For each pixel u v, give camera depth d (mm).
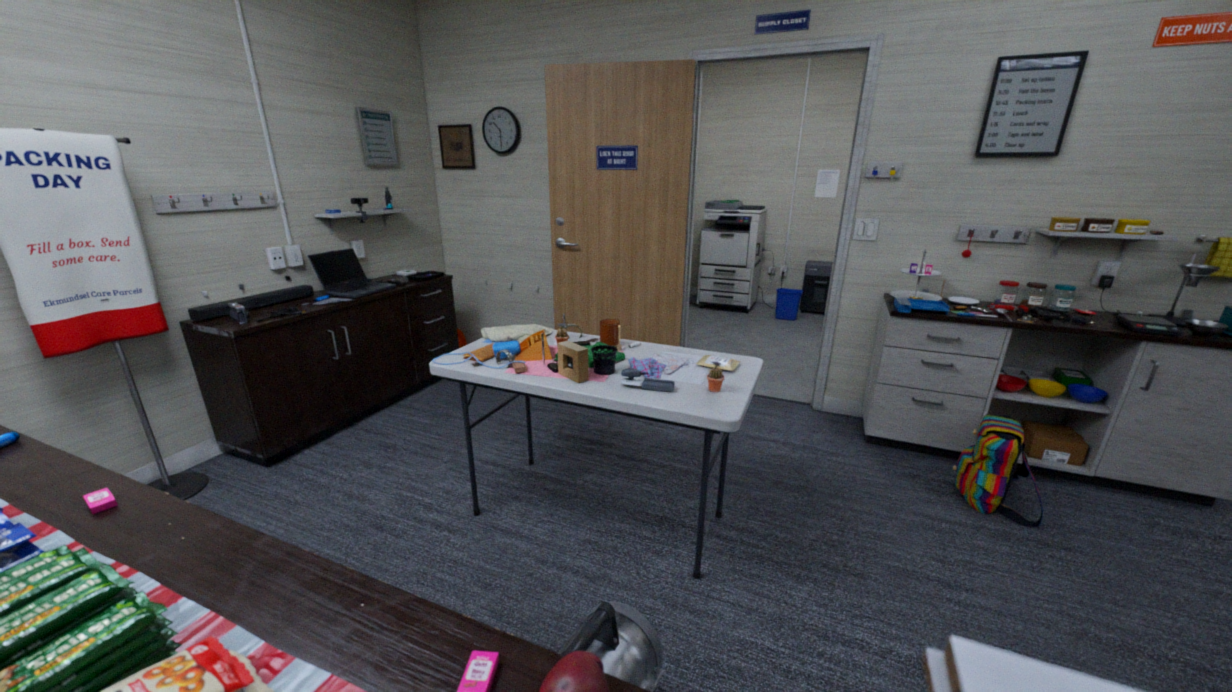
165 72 2264
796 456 2709
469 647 585
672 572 1916
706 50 2833
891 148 2649
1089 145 2343
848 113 5029
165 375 2429
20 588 538
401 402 3319
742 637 1649
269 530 2128
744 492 2400
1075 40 2250
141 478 2395
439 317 3524
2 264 1898
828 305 3058
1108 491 2423
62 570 563
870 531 2142
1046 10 2256
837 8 2550
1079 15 2221
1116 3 2165
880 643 1630
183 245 2421
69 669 475
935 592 1831
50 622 501
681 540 2083
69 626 515
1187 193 2266
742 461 2659
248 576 686
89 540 751
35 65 1903
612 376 1839
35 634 491
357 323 2905
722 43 2801
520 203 3632
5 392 1953
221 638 594
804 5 2599
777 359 4128
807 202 5434
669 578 1887
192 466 2585
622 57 3034
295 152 2850
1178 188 2272
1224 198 2225
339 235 3179
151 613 530
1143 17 2147
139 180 2234
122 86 2138
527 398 2484
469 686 528
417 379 3413
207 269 2529
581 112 3027
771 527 2163
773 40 2702
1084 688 218
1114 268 2422
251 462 2625
